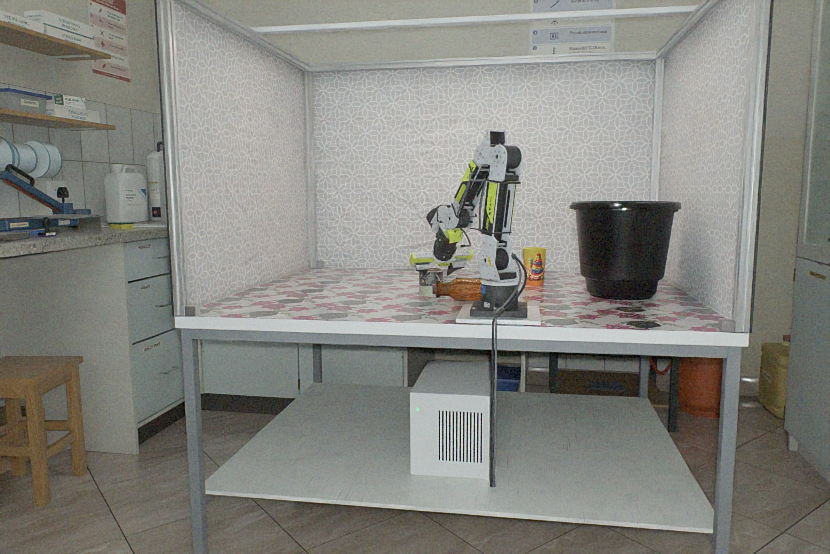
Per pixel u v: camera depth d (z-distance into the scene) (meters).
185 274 1.654
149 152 3.588
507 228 1.614
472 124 2.528
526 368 2.990
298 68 2.520
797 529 1.962
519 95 2.484
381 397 2.534
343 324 1.582
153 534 1.951
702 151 1.829
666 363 3.287
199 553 1.747
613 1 3.123
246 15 3.484
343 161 2.633
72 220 2.591
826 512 2.064
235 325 1.630
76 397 2.315
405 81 2.549
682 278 2.035
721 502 1.497
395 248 2.645
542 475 1.834
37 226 2.417
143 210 3.204
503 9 3.226
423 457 1.831
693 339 1.450
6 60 2.632
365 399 2.511
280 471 1.868
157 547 1.880
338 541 1.907
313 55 3.442
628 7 3.114
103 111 3.207
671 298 1.886
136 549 1.870
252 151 2.112
